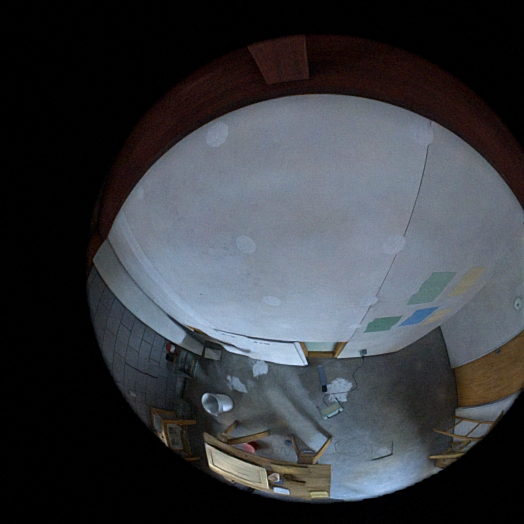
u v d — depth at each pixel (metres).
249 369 1.489
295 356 1.269
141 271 0.439
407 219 0.281
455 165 0.159
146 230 0.251
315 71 0.058
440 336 1.688
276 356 1.325
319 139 0.175
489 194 0.167
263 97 0.097
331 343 1.376
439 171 0.184
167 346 0.978
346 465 0.476
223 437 0.381
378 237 0.322
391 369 1.482
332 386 1.393
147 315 0.687
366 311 0.604
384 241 0.330
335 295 0.504
